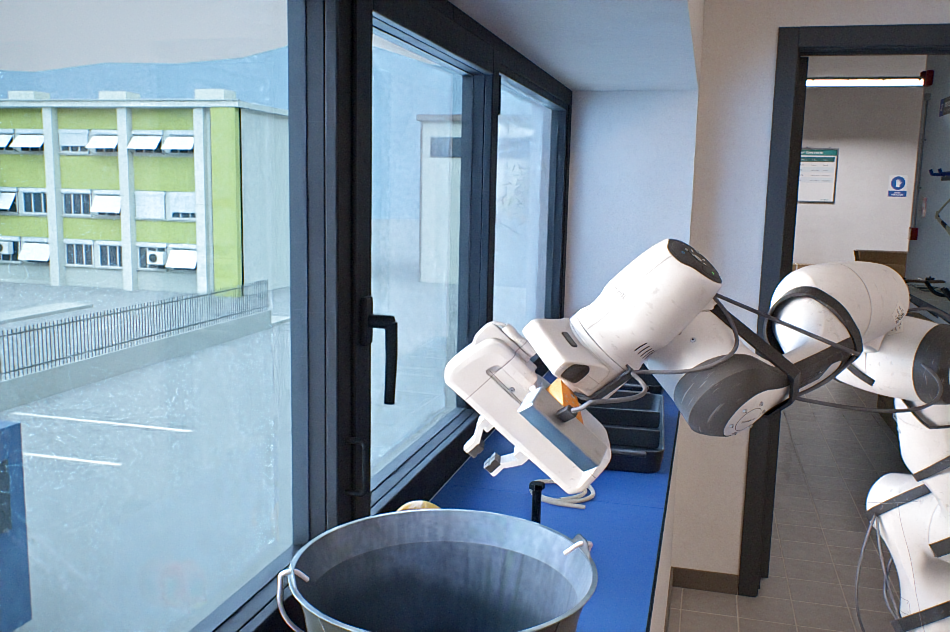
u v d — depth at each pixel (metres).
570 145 3.234
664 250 0.868
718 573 3.466
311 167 1.196
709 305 0.933
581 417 0.850
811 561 3.791
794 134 3.240
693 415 0.892
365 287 1.288
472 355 0.909
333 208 1.197
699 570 3.487
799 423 6.071
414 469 1.643
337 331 1.222
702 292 0.860
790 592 3.491
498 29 1.993
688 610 3.320
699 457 3.428
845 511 4.400
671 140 3.141
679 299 0.855
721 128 3.235
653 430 2.153
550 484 1.891
